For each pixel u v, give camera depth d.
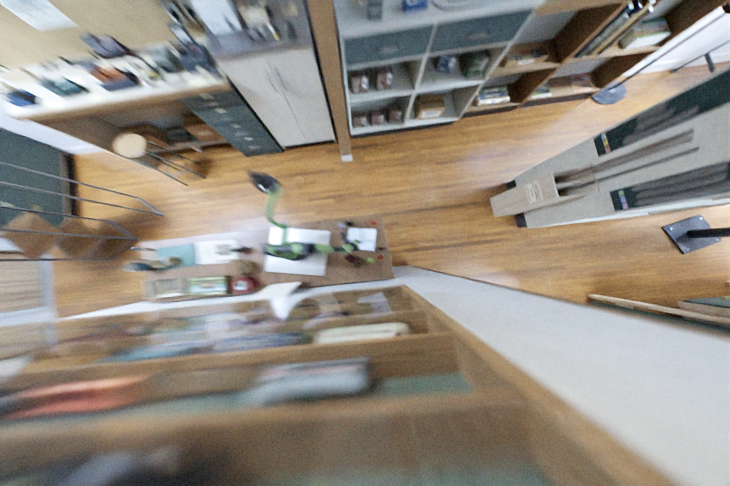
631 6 1.046
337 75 0.953
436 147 1.773
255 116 1.384
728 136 0.691
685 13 1.181
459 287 0.635
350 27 0.919
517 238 1.681
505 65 1.309
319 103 1.323
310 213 1.793
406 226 1.739
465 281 0.726
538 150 1.722
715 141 0.717
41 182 1.690
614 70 1.520
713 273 1.581
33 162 1.668
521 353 0.236
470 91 1.457
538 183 1.244
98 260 1.873
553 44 1.320
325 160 1.820
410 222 1.739
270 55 0.987
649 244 1.622
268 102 1.270
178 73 1.086
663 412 0.143
